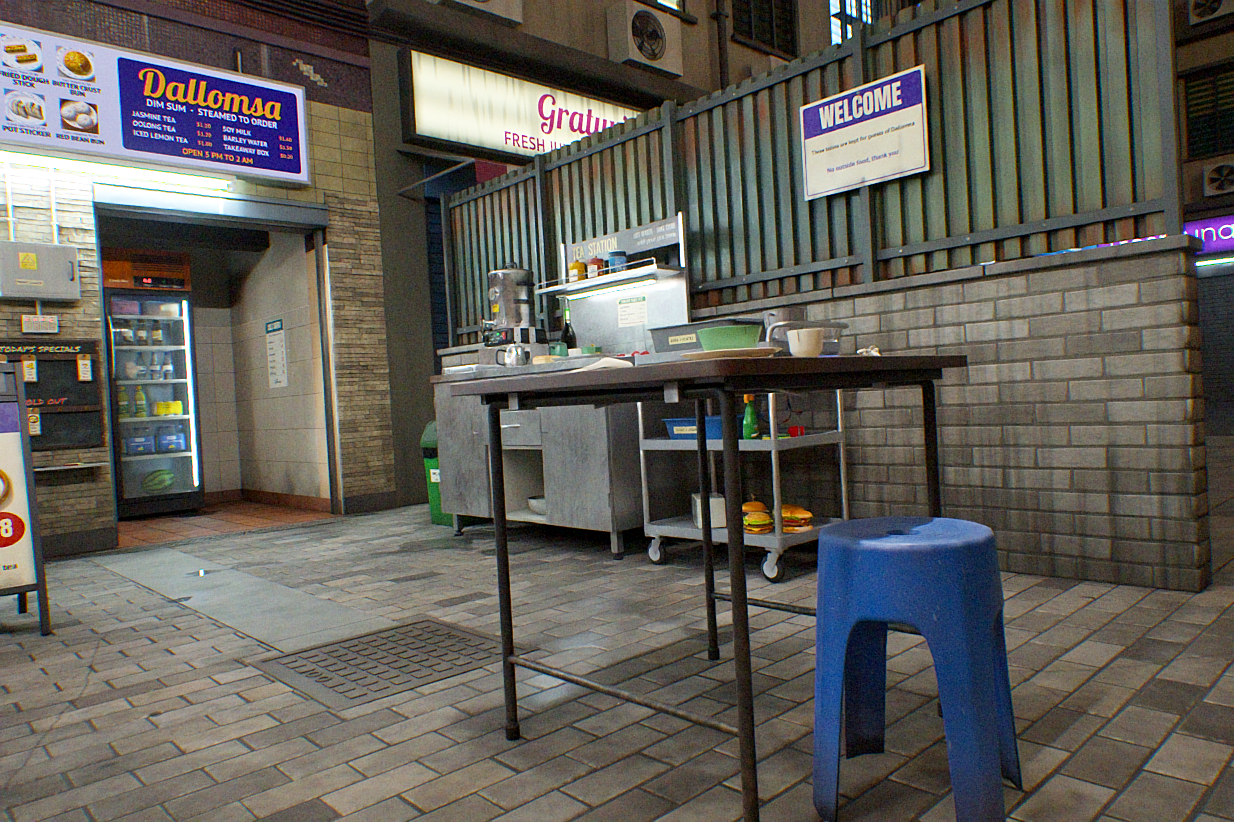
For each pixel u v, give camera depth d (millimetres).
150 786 1617
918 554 1261
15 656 2612
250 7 5450
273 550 4416
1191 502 2554
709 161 4017
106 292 6068
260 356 6767
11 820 1514
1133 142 2733
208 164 5113
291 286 6241
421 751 1710
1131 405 2663
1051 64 2883
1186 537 2570
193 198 5137
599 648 2355
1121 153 2742
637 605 2804
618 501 3571
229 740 1833
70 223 4717
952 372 3084
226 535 5086
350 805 1489
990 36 3049
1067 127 2857
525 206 5095
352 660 2375
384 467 5996
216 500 7107
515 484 4324
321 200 5745
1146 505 2647
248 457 7084
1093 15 2786
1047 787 1415
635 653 2282
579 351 3850
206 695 2138
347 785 1578
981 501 3029
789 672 2058
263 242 6475
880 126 3296
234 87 5232
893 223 3340
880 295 3283
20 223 4562
